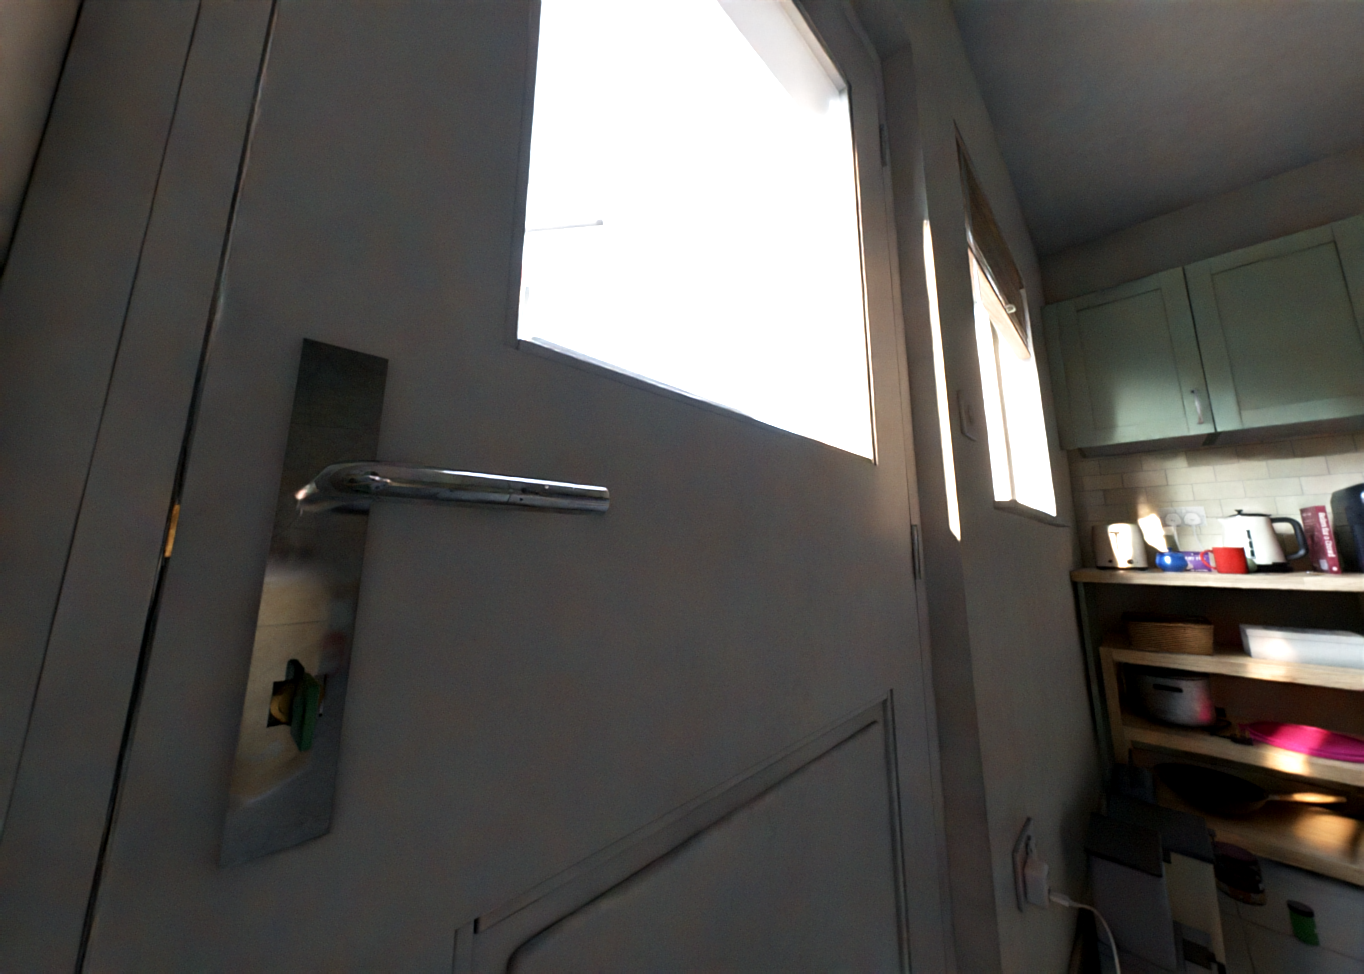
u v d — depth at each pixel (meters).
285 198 0.223
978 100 1.581
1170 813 1.296
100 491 0.172
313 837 0.199
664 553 0.372
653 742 0.342
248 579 0.198
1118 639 1.965
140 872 0.169
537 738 0.280
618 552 0.340
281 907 0.193
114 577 0.172
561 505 0.245
